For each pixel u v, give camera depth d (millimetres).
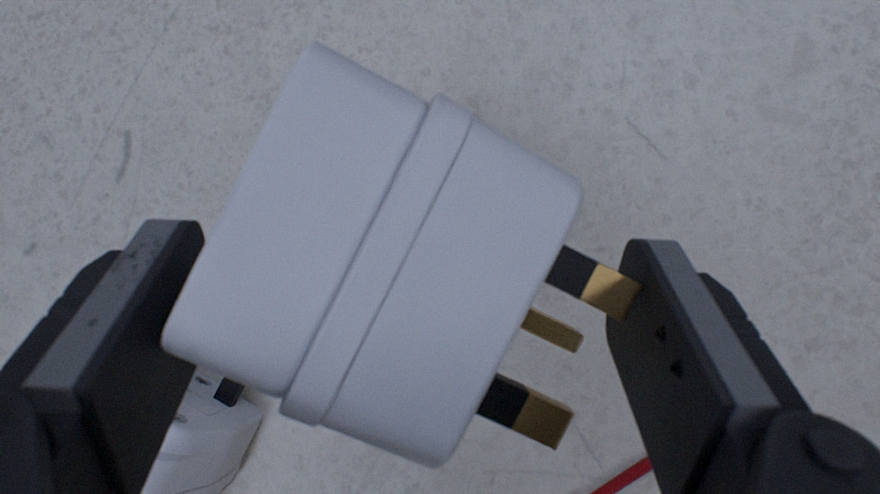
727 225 191
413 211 75
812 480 59
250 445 202
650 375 88
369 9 210
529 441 192
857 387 183
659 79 197
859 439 64
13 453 56
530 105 201
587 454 190
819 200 189
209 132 213
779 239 189
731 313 88
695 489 77
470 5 206
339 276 76
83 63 220
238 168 210
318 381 76
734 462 68
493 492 192
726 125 194
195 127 213
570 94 200
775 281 188
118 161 215
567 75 201
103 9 221
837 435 62
